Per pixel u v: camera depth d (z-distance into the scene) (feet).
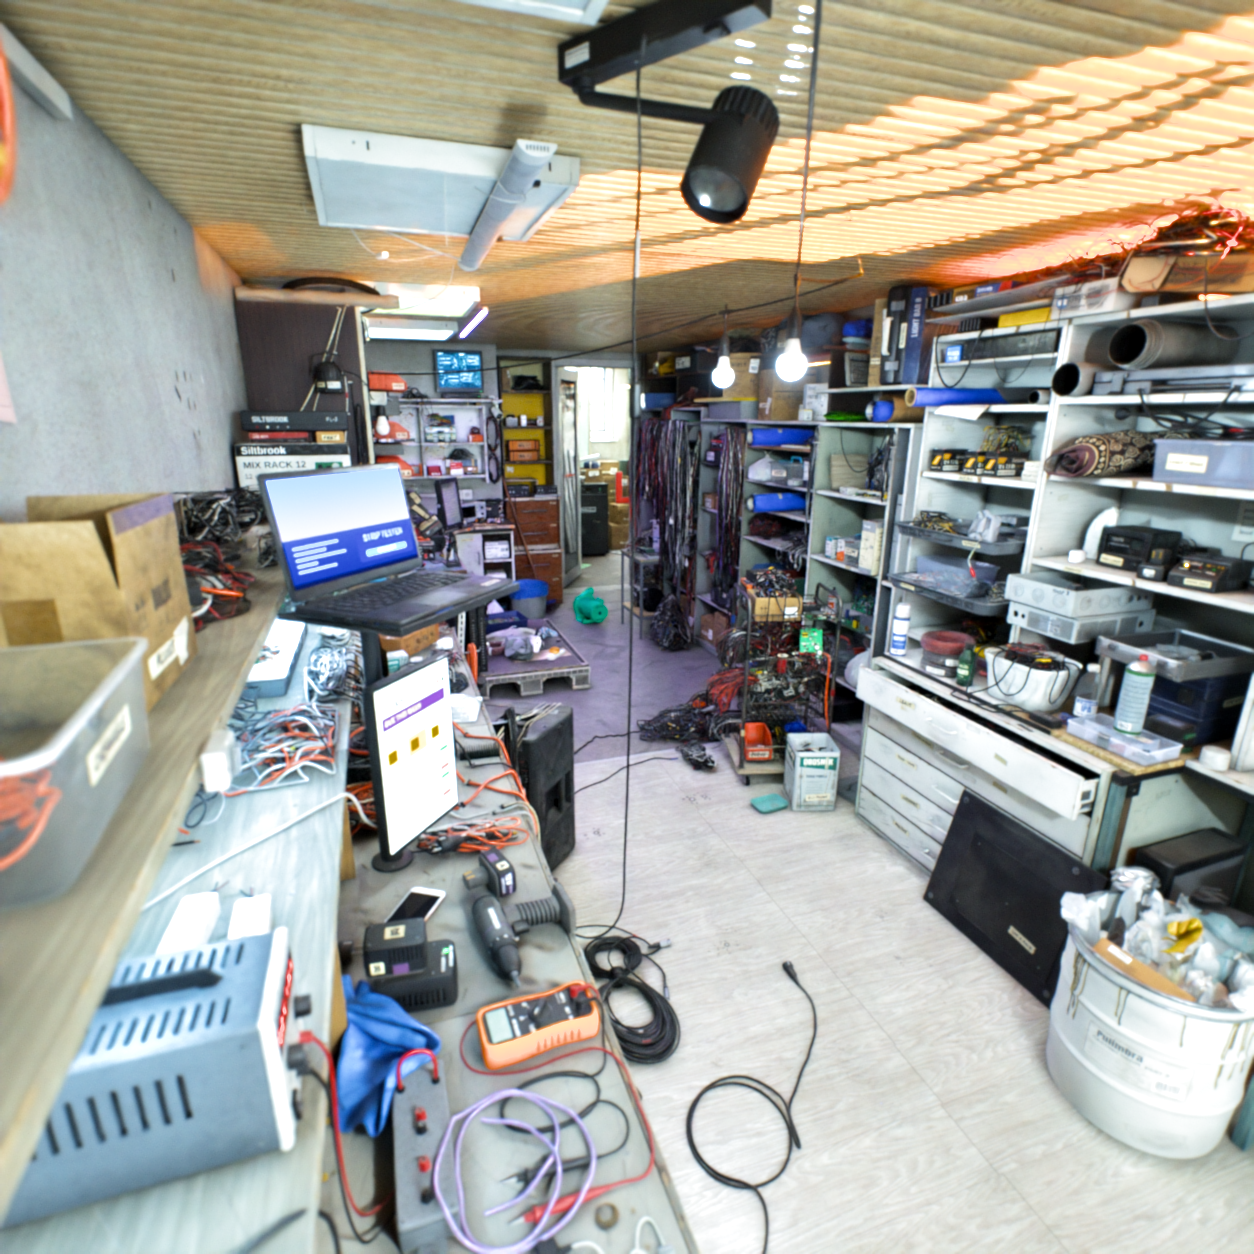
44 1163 1.904
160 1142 1.996
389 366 19.055
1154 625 8.414
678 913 8.557
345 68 4.064
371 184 5.517
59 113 4.116
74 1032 1.284
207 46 3.829
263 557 5.297
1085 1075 5.990
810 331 12.452
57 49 3.850
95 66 4.043
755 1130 5.961
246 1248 1.876
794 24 3.602
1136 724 6.987
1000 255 8.790
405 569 4.916
